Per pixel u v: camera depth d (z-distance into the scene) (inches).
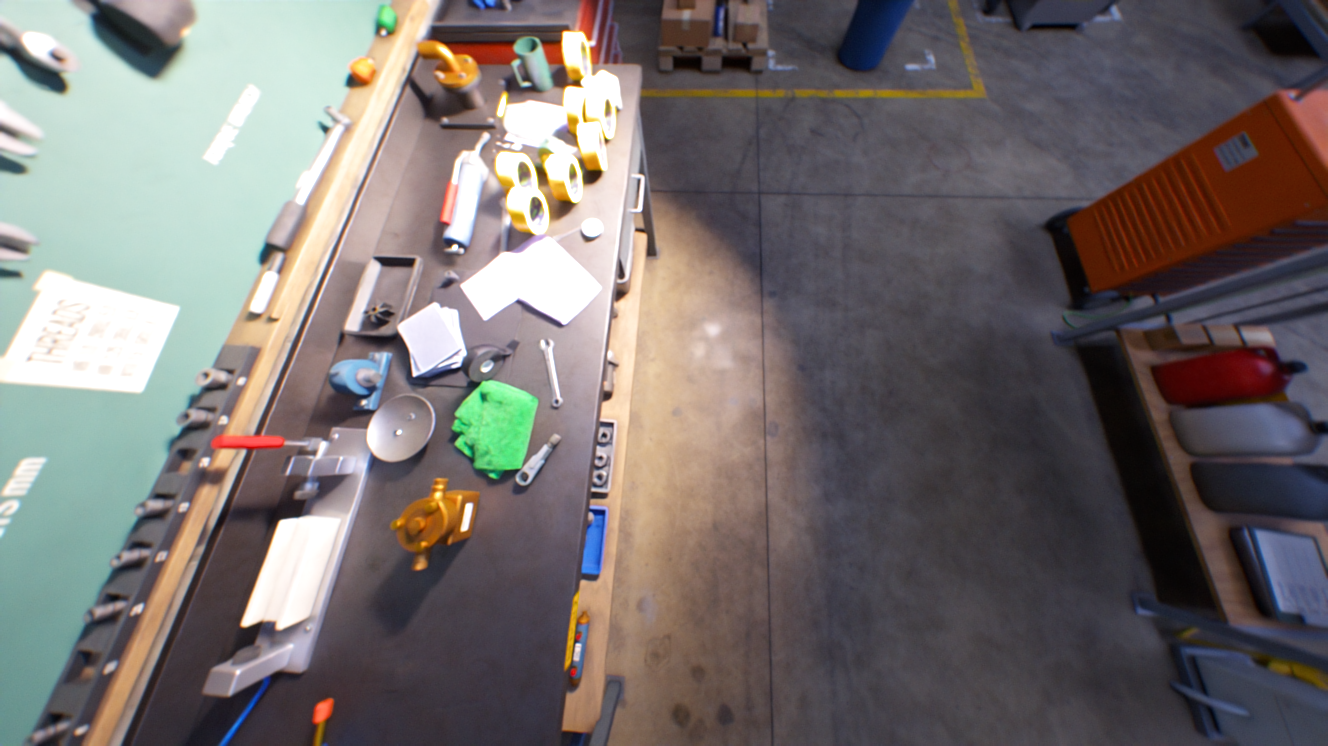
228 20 21.49
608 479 50.57
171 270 19.63
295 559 22.36
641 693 49.00
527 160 30.68
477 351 24.36
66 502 16.62
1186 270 52.07
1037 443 57.39
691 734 47.39
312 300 26.82
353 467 24.88
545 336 28.14
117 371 17.92
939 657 49.00
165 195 19.27
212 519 22.34
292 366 25.31
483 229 31.71
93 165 16.93
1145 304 64.25
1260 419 42.45
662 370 63.76
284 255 23.52
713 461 58.43
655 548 54.66
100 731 16.05
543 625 21.91
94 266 17.09
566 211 32.00
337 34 27.94
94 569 17.51
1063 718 46.46
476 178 31.65
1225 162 46.45
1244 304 63.53
